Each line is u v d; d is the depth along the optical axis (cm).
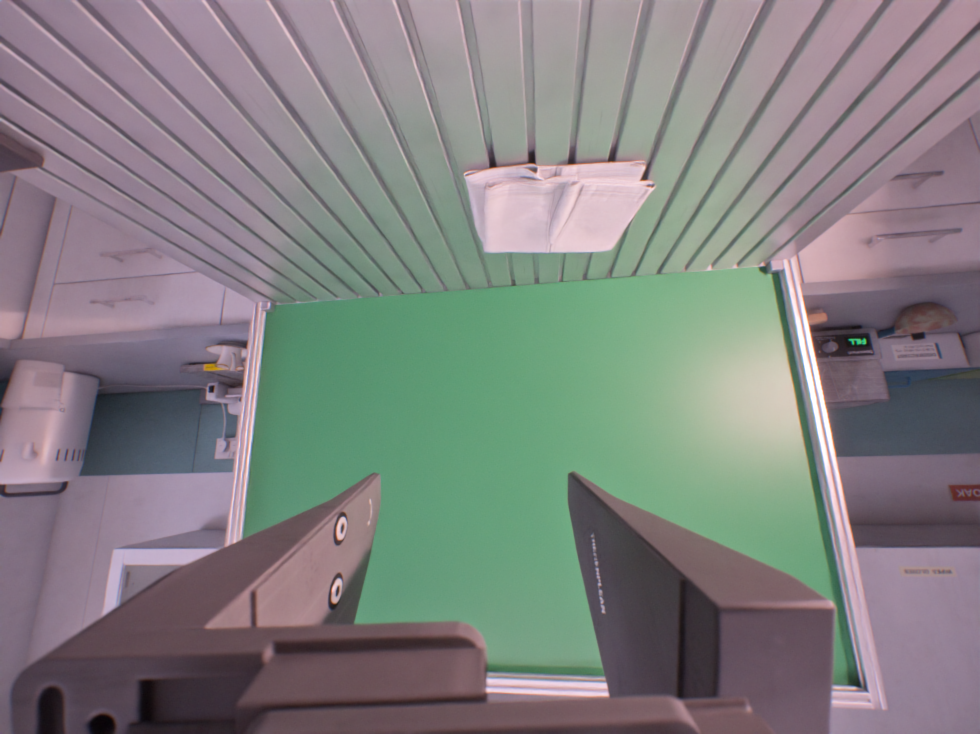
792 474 62.3
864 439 134.4
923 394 135.1
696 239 60.6
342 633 5.3
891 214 88.0
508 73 33.5
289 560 7.4
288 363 77.8
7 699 147.9
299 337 78.7
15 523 152.6
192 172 43.8
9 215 110.1
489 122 38.4
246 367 76.5
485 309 74.9
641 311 70.9
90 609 155.1
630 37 30.9
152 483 163.2
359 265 65.8
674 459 65.0
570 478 13.3
